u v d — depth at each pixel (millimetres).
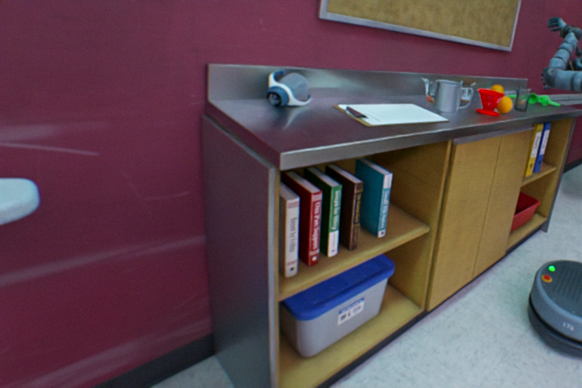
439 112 1300
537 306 1469
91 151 715
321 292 1061
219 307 976
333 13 1102
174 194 881
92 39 669
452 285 1479
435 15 1492
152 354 923
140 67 751
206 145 878
